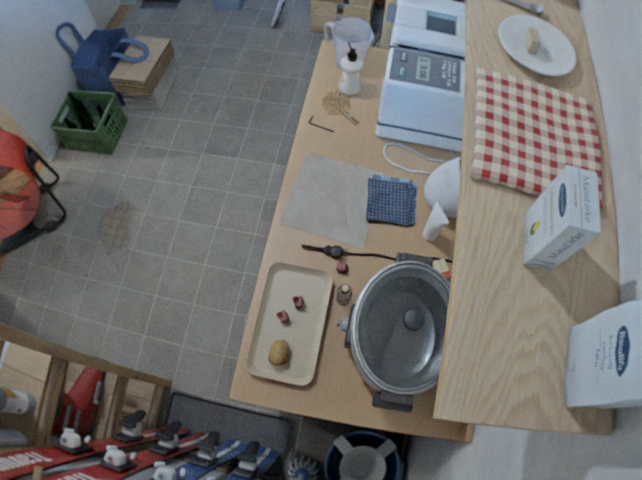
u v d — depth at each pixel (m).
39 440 0.993
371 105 1.395
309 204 1.270
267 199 2.280
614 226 0.562
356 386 1.095
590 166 0.583
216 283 2.123
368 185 1.276
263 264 1.208
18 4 1.732
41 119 2.181
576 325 0.497
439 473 1.195
